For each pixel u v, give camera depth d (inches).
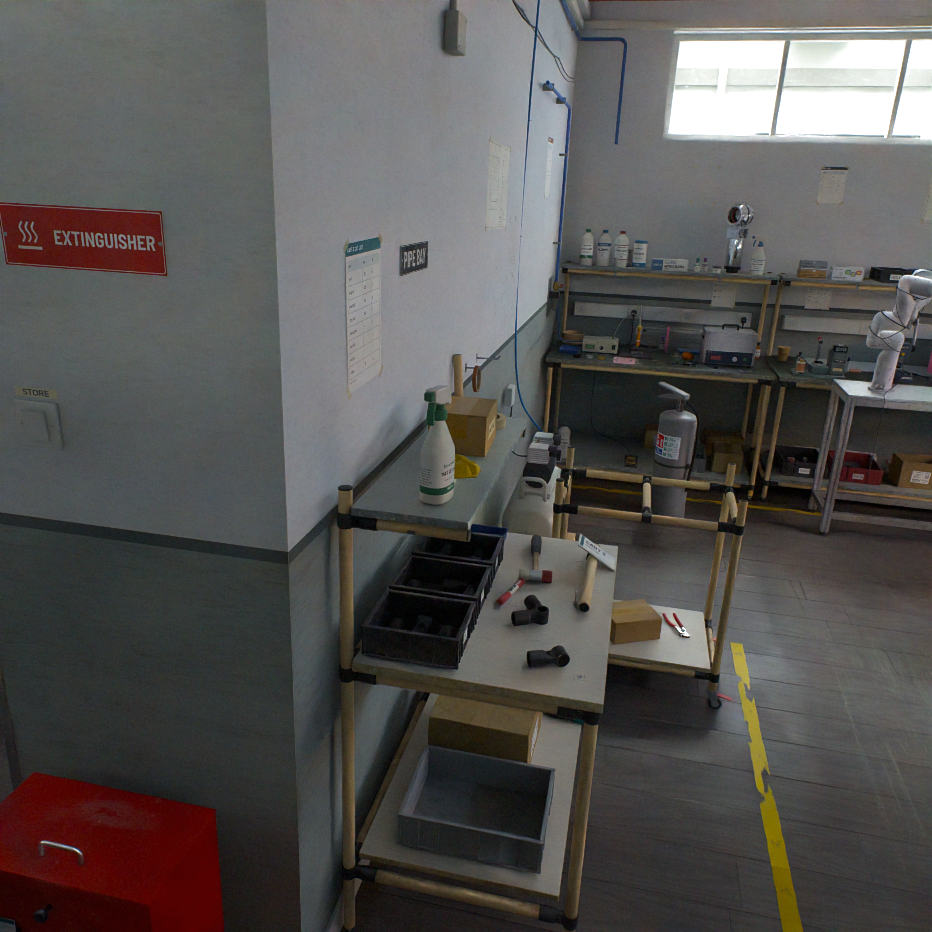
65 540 58.58
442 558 77.63
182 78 45.91
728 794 95.17
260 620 56.94
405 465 69.70
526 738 81.46
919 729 108.69
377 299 67.10
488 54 98.87
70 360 53.60
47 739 65.58
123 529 57.08
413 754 85.98
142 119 47.20
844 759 102.11
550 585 78.65
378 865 83.14
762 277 189.31
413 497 62.51
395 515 59.38
